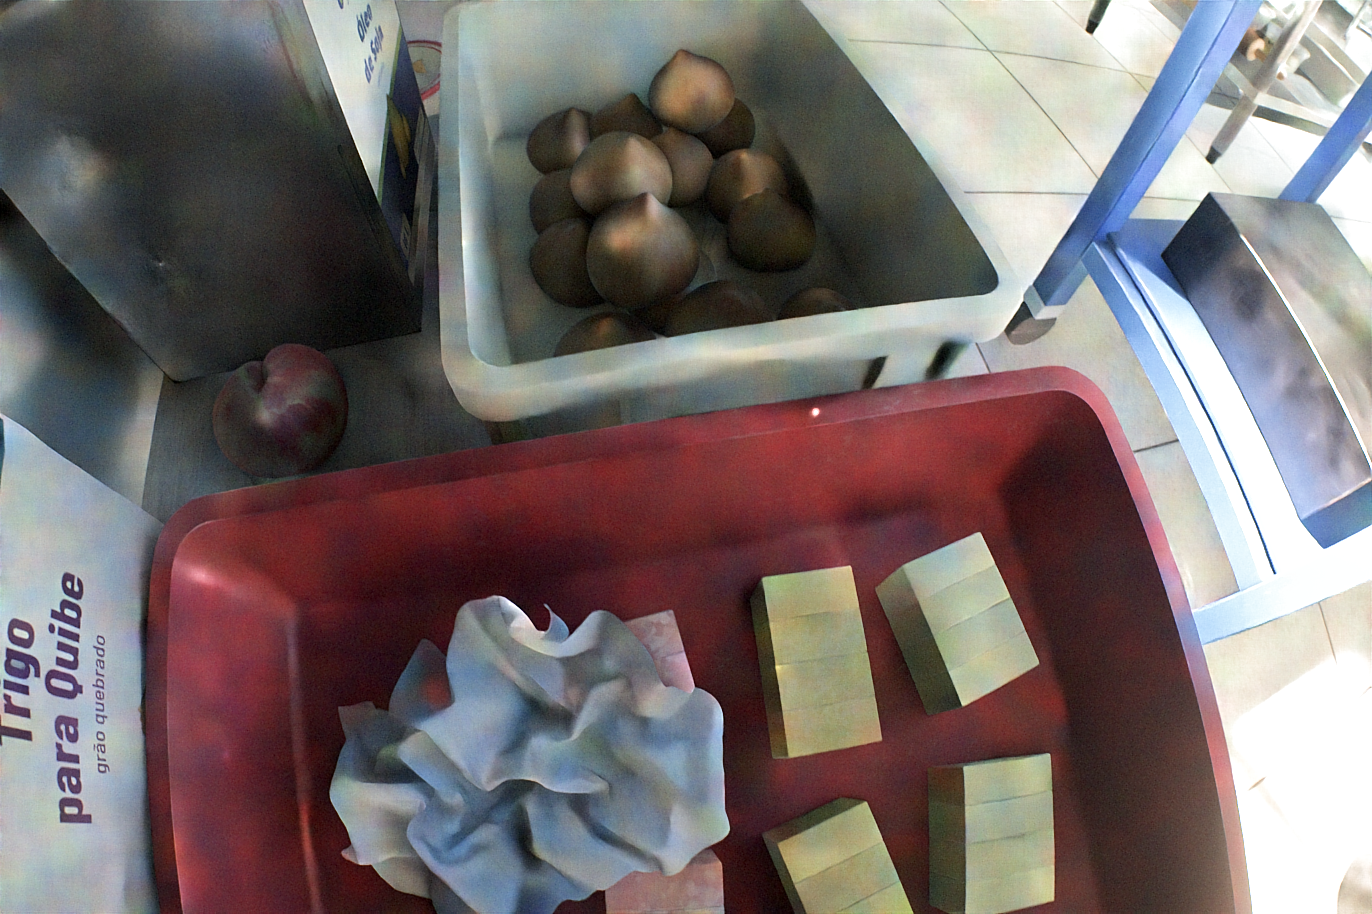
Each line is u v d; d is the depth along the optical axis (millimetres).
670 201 490
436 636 332
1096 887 263
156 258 338
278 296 401
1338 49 898
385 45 390
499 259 496
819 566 350
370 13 352
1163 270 528
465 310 299
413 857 274
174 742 221
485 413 294
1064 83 1056
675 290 382
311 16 254
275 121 283
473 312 313
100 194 280
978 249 325
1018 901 232
